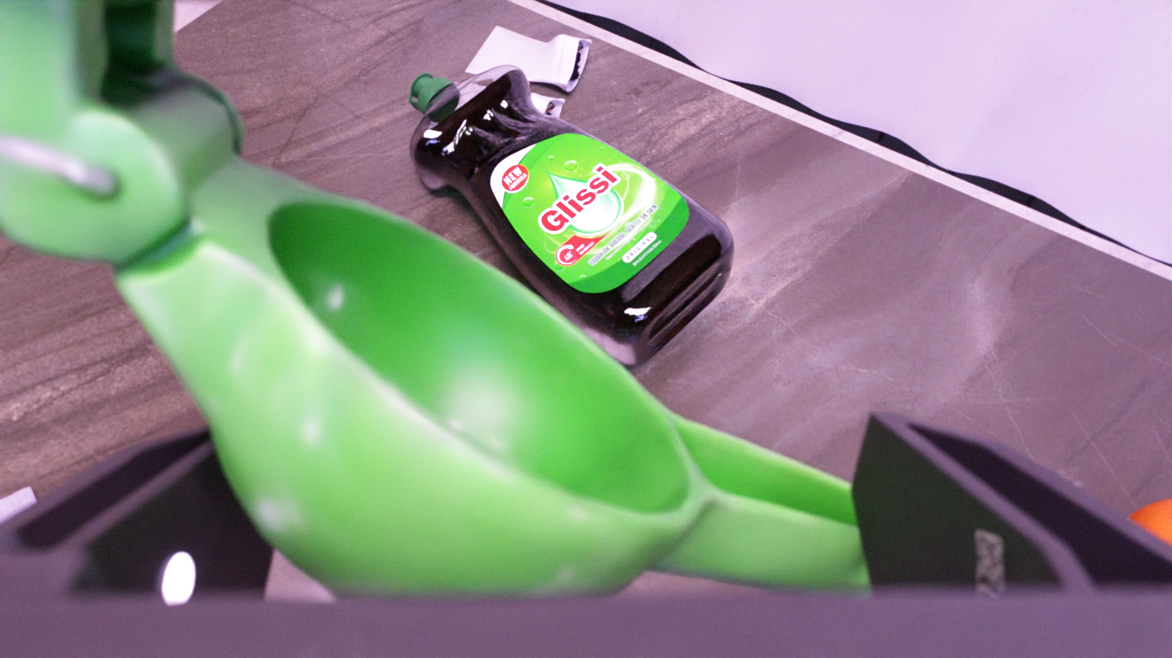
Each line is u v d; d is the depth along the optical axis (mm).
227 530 91
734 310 554
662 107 666
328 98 627
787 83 687
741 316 552
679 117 661
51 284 505
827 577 109
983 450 90
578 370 120
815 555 106
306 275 102
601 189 508
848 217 618
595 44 703
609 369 118
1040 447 519
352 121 616
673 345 532
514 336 122
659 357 525
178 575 80
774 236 598
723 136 654
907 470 91
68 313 494
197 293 68
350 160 593
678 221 493
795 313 559
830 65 651
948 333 564
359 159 594
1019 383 547
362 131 611
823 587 110
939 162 663
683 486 95
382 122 619
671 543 82
